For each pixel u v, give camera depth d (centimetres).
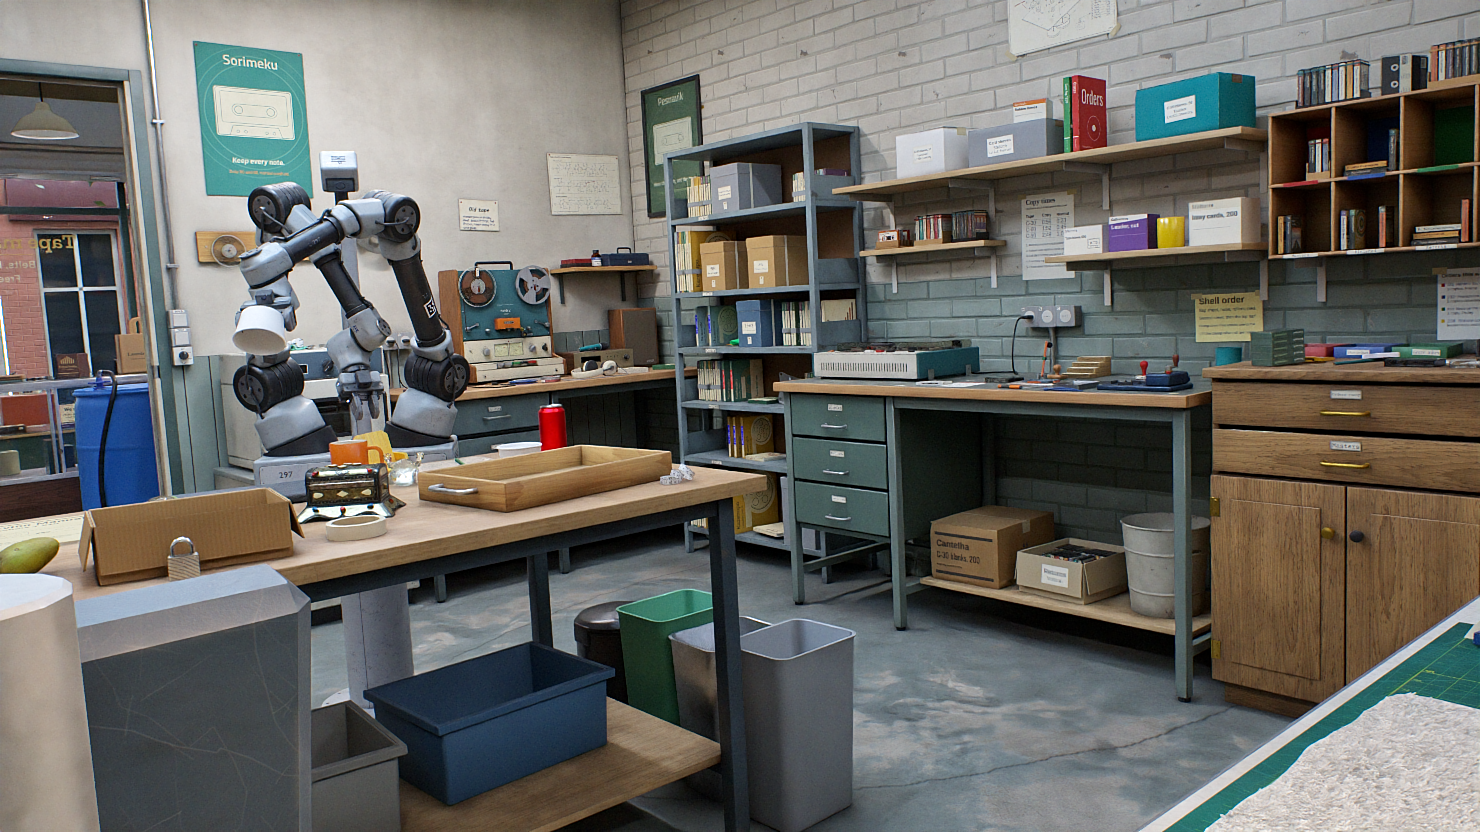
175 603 18.0
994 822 238.3
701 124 518.9
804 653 234.3
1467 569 247.5
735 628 226.7
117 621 17.3
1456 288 293.1
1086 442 382.7
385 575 177.0
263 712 19.0
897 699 313.5
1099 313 373.8
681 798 257.6
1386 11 298.9
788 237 456.2
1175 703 300.0
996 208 400.2
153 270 421.2
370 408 261.7
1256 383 279.2
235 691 18.5
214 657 18.1
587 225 550.9
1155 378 302.9
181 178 427.4
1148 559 320.4
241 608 18.5
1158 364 359.2
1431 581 253.3
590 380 483.1
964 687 320.3
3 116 712.9
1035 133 358.0
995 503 408.6
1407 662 84.3
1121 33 356.9
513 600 443.1
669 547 525.6
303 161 457.3
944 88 412.2
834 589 434.9
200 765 18.4
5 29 388.0
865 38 438.6
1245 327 336.4
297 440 275.9
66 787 8.6
